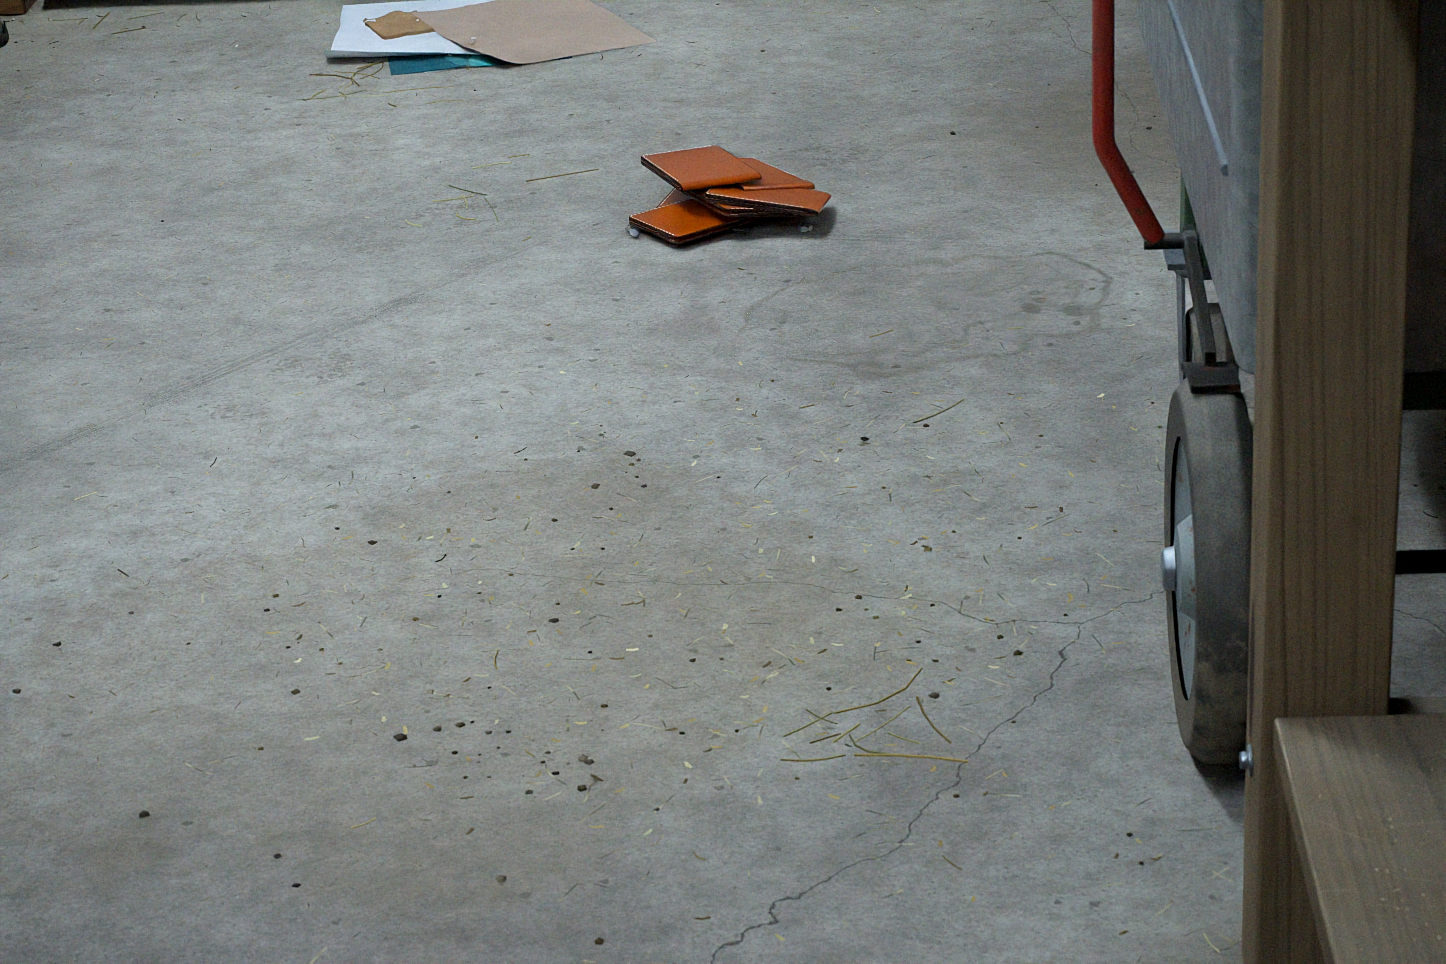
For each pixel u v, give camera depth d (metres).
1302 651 1.667
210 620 2.311
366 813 2.037
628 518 2.440
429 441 2.601
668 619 2.275
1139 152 3.202
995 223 3.025
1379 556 1.641
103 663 2.255
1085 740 2.079
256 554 2.413
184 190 3.244
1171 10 2.053
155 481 2.553
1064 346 2.724
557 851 1.981
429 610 2.308
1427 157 1.709
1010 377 2.665
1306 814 1.586
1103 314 2.790
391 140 3.366
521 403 2.667
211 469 2.569
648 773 2.067
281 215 3.154
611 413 2.636
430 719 2.152
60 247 3.098
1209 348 1.985
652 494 2.480
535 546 2.401
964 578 2.313
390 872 1.968
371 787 2.069
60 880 1.979
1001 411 2.598
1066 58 3.520
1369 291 1.578
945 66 3.515
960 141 3.264
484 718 2.149
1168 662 2.175
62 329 2.886
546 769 2.079
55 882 1.977
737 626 2.259
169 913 1.936
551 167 3.253
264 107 3.501
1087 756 2.059
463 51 3.660
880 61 3.546
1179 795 2.007
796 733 2.108
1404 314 1.583
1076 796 2.012
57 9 3.935
